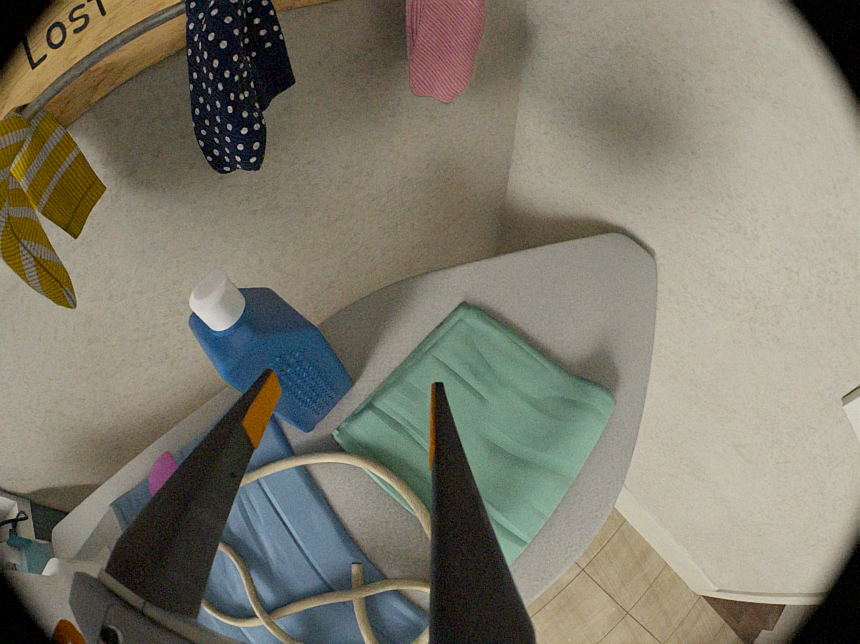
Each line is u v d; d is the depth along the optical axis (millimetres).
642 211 377
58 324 182
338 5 188
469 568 59
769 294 236
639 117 288
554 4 250
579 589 728
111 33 70
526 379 278
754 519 321
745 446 339
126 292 243
